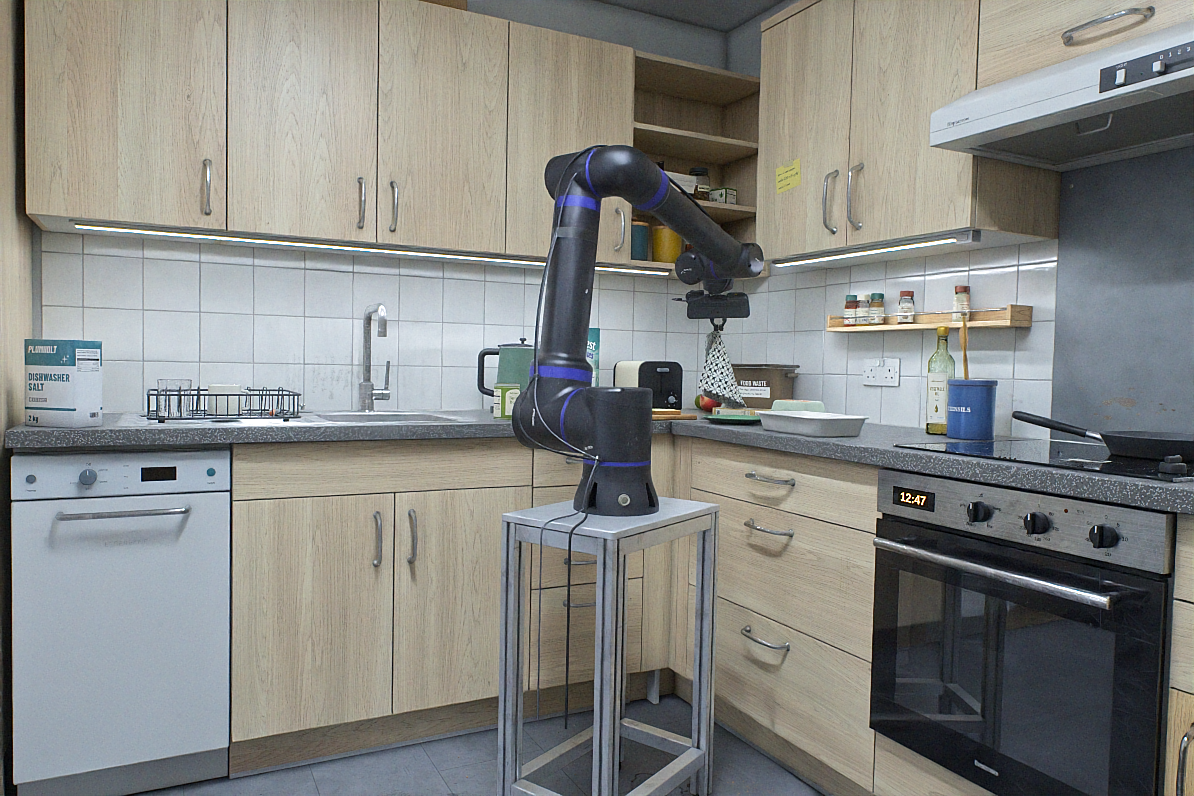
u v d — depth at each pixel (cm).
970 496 162.6
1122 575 136.8
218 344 253.4
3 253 190.2
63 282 234.6
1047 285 211.3
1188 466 152.0
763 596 222.4
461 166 252.0
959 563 157.8
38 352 190.2
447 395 286.8
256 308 257.8
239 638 206.0
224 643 204.4
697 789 205.1
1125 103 153.5
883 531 182.3
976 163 194.4
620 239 277.9
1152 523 132.6
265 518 207.5
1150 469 145.9
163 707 198.9
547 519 179.1
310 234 233.1
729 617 235.8
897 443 194.1
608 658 168.0
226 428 199.0
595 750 170.4
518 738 186.4
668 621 263.6
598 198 204.8
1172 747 132.0
